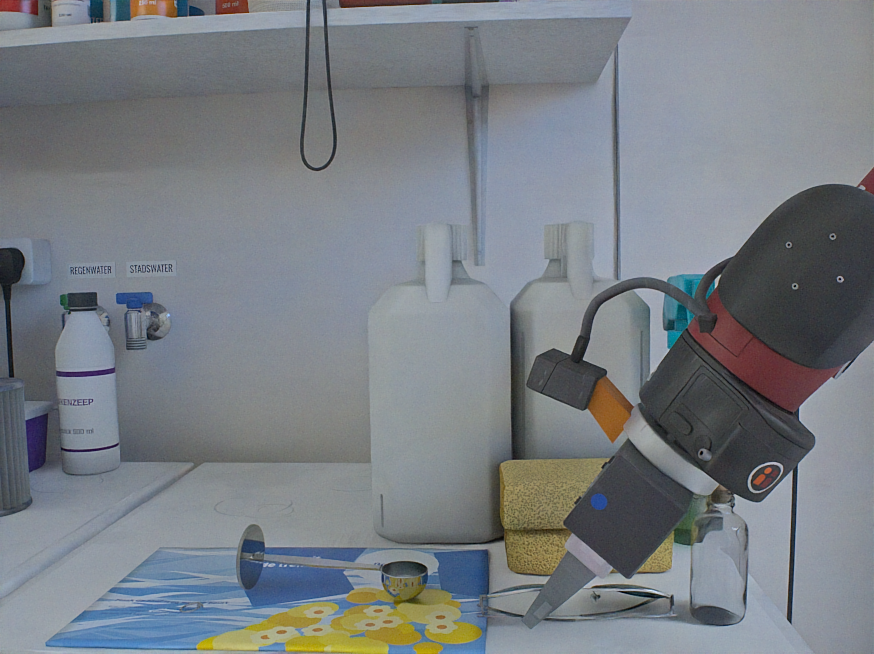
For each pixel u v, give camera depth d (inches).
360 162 44.93
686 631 21.79
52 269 46.42
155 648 21.13
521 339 29.92
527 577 26.09
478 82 41.10
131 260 46.10
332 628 22.20
